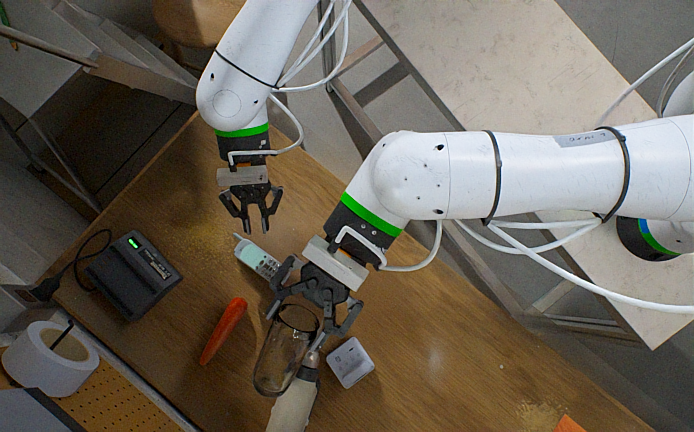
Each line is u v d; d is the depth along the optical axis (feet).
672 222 3.240
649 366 6.509
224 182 3.080
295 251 3.749
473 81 3.979
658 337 3.670
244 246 3.668
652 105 7.080
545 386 3.609
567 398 3.597
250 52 2.518
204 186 3.824
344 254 2.231
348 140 6.966
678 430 6.394
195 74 7.101
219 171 3.078
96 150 6.907
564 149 1.872
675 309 1.685
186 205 3.799
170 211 3.790
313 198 3.817
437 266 3.740
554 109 3.946
